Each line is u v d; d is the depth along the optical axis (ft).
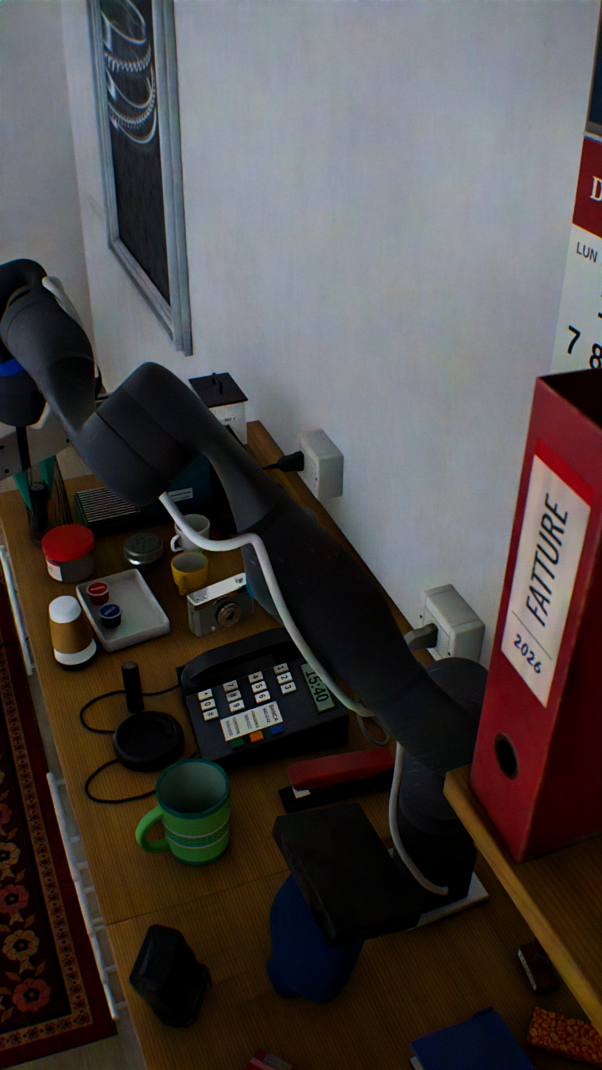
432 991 3.365
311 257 4.980
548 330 3.140
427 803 3.263
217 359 7.211
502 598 1.873
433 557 4.385
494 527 3.787
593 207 2.734
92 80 8.883
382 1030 3.243
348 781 4.089
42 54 10.828
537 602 1.740
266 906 3.666
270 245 5.539
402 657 2.894
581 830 2.041
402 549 4.701
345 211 4.447
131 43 7.570
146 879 3.761
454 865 3.470
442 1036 2.978
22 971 6.443
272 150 5.164
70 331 2.966
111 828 3.965
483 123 3.200
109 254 10.698
